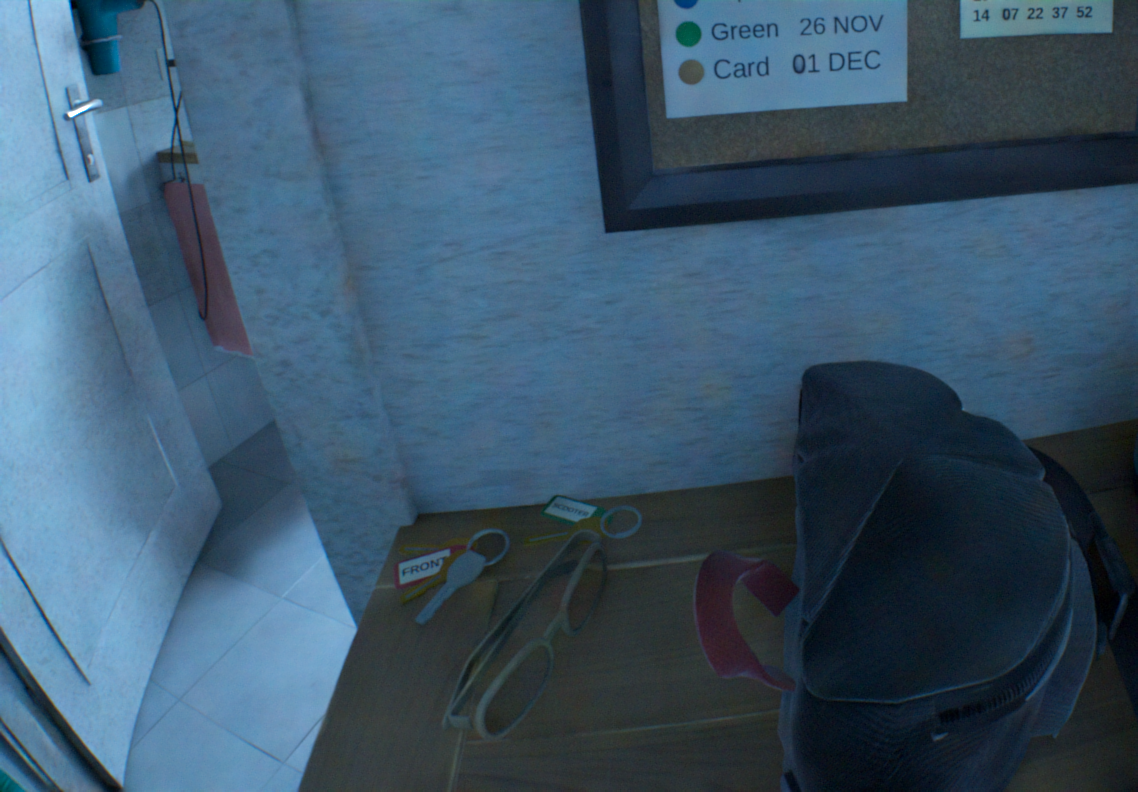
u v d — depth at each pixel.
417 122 0.416
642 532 0.469
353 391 0.440
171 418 1.431
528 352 0.470
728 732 0.331
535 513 0.488
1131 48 0.450
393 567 0.437
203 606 1.286
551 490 0.505
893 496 0.301
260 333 0.420
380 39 0.399
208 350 1.747
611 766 0.314
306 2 0.386
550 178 0.437
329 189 0.410
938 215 0.481
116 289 1.301
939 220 0.482
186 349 1.683
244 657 1.179
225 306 1.550
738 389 0.500
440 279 0.446
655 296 0.470
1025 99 0.450
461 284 0.449
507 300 0.457
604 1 0.379
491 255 0.446
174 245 1.653
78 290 1.166
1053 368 0.534
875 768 0.235
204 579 1.359
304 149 0.391
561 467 0.500
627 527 0.474
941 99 0.442
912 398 0.378
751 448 0.516
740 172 0.423
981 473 0.315
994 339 0.518
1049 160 0.446
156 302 1.603
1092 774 0.292
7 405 0.897
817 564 0.284
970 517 0.286
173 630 1.213
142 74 1.549
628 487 0.512
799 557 0.319
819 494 0.318
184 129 1.671
